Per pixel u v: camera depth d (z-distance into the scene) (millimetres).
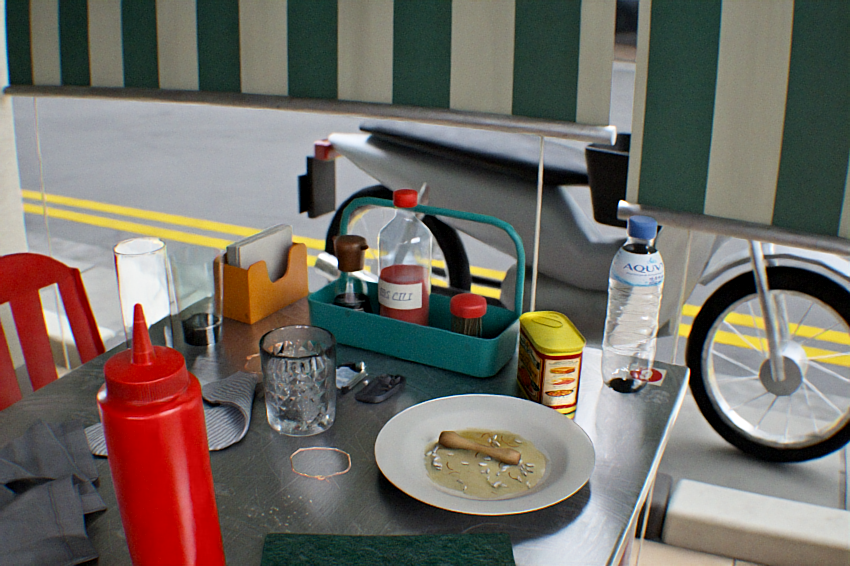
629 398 959
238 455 829
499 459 821
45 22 1893
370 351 1065
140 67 1800
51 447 794
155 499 529
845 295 1884
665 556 1786
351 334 1064
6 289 1146
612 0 1328
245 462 817
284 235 1191
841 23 1180
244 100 1688
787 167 1297
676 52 1316
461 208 2306
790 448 2074
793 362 1981
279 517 735
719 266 2049
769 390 2039
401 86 1547
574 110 1423
